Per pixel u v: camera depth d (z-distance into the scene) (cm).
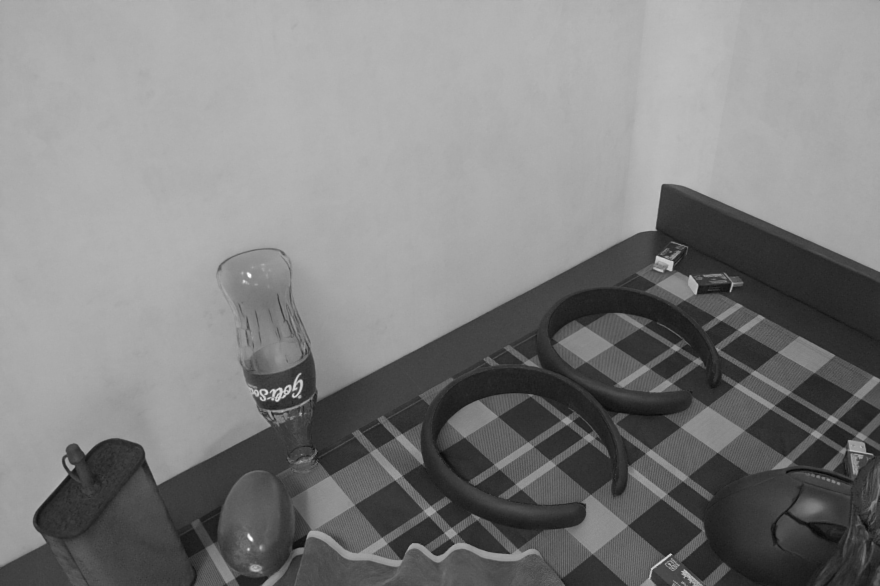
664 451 57.4
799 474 47.4
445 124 59.2
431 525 52.8
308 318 59.4
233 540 47.2
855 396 61.1
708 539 50.1
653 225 83.5
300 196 53.7
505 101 62.1
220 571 50.4
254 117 48.6
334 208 56.1
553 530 52.0
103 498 40.3
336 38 49.7
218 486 56.6
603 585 48.3
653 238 82.6
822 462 55.6
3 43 37.6
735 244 75.5
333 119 52.5
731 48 69.0
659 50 71.4
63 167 42.4
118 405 51.9
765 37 65.8
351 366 65.0
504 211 68.3
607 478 55.5
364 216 58.3
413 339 68.5
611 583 48.4
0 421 46.9
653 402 59.2
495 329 70.7
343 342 63.0
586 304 70.5
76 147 42.4
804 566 45.6
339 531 52.7
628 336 68.8
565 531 51.9
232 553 47.2
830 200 67.0
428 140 58.8
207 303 52.8
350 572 49.6
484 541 51.5
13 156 40.4
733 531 47.8
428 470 55.0
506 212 68.6
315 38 48.7
